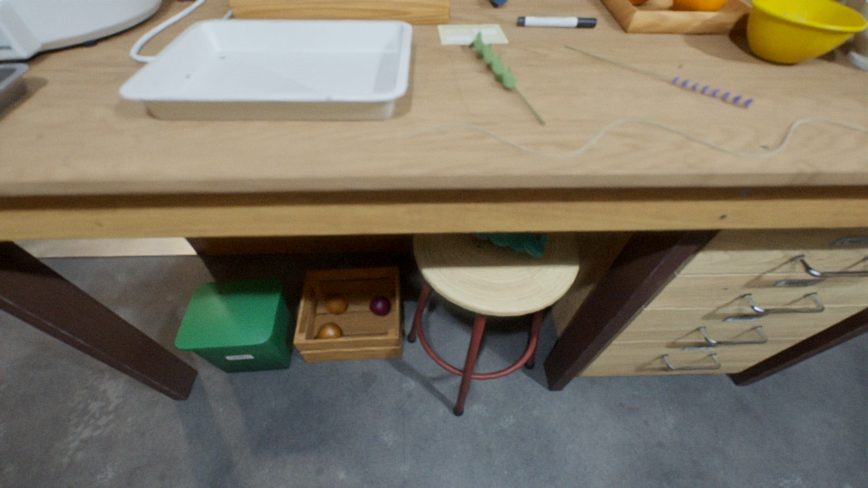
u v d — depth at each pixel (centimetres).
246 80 45.2
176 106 37.9
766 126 39.8
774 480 94.2
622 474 94.7
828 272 56.7
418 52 51.1
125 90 36.7
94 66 47.7
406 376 110.6
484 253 69.2
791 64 49.7
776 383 110.2
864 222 44.3
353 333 118.5
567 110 41.5
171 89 42.2
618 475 94.5
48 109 40.9
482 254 69.0
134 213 39.6
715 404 106.1
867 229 54.0
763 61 50.2
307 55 49.9
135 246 141.4
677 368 89.5
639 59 50.3
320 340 101.7
